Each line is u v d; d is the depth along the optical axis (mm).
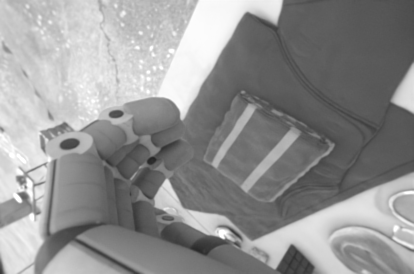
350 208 483
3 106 3810
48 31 2193
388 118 377
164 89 627
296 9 381
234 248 96
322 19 369
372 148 406
